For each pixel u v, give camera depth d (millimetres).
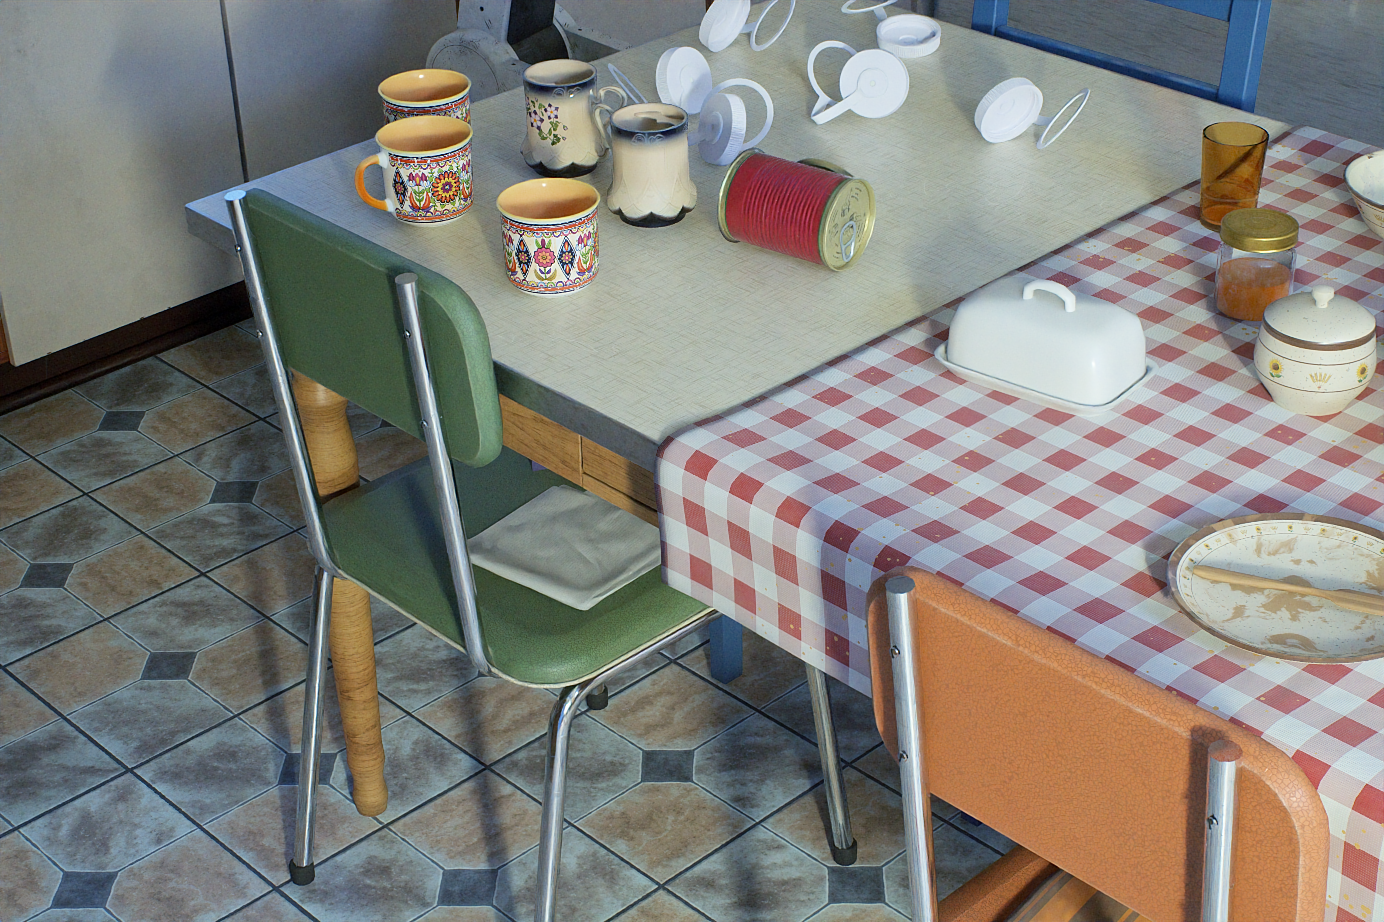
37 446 3380
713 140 2287
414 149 2228
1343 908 1460
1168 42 4150
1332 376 1797
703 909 2467
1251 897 1387
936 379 1903
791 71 2531
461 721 2769
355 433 3388
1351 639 1553
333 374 2104
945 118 2401
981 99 2444
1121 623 1584
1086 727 1429
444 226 2200
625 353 1963
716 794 2635
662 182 2157
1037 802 1503
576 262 2034
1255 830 1356
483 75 3340
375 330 2004
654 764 2686
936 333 1974
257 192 2073
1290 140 2311
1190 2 2505
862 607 1700
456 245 2162
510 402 2084
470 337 1899
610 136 2383
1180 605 1574
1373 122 3899
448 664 2872
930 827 1591
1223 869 1363
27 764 2719
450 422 1982
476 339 1902
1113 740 1415
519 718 2771
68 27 3265
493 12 3323
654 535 2262
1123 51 4232
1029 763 1490
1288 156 2283
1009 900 1794
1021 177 2263
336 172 2321
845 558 1692
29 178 3307
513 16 3322
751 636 2907
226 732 2763
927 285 2061
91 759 2724
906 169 2288
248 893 2509
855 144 2347
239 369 3573
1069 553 1669
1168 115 2391
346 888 2512
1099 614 1594
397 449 3343
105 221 3421
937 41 2563
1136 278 2057
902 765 1559
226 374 3560
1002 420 1841
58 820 2627
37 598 3028
